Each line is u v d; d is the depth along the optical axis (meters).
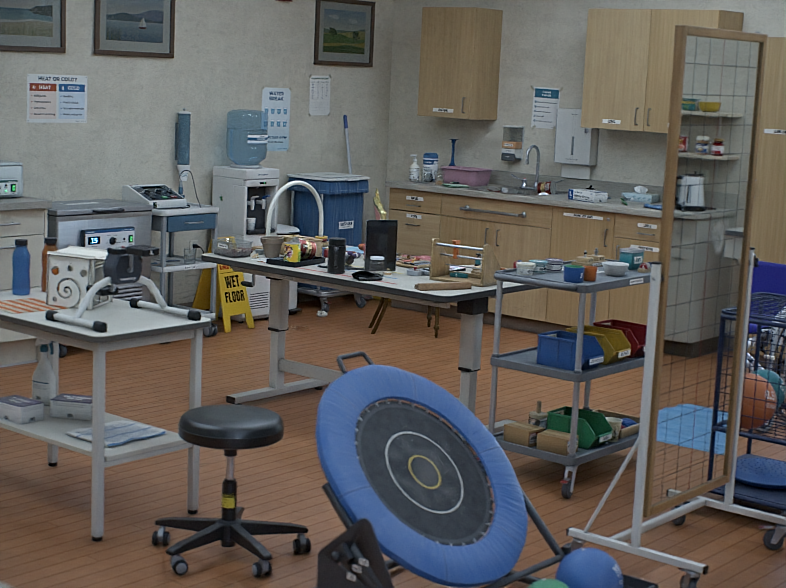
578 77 9.528
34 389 5.603
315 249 6.695
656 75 8.786
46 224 7.614
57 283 5.288
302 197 9.730
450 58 9.787
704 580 4.822
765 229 8.260
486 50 9.781
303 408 6.985
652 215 8.547
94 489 4.911
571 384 7.803
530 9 9.721
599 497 5.723
